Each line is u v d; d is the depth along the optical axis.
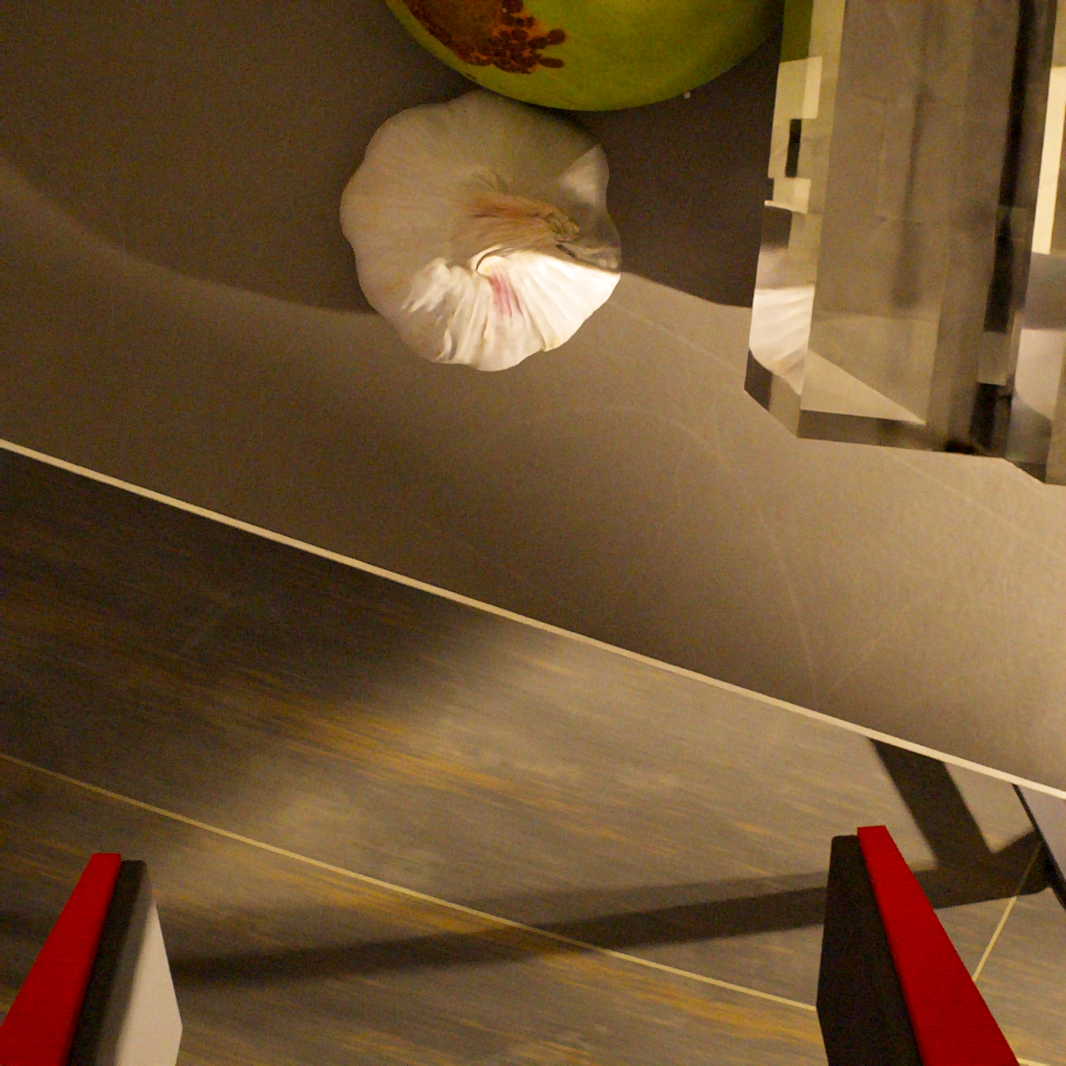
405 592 1.290
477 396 0.330
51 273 0.321
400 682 1.306
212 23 0.311
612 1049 1.390
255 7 0.310
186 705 1.305
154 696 1.303
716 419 0.332
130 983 0.116
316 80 0.314
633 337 0.328
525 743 1.322
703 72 0.266
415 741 1.318
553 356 0.328
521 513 0.335
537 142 0.284
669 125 0.318
